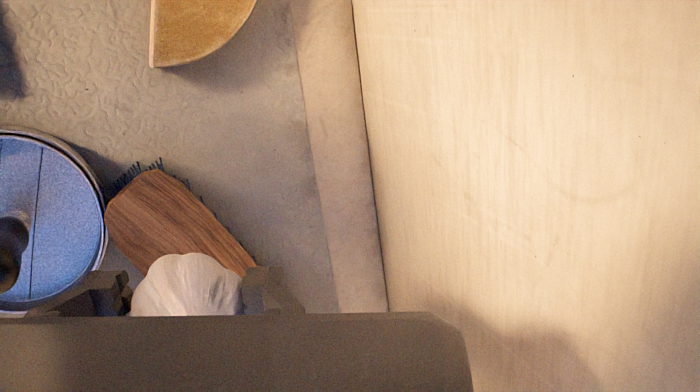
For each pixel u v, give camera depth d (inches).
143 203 12.21
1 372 4.76
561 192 9.32
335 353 5.56
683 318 7.66
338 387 5.12
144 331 5.60
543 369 11.74
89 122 11.99
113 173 12.86
